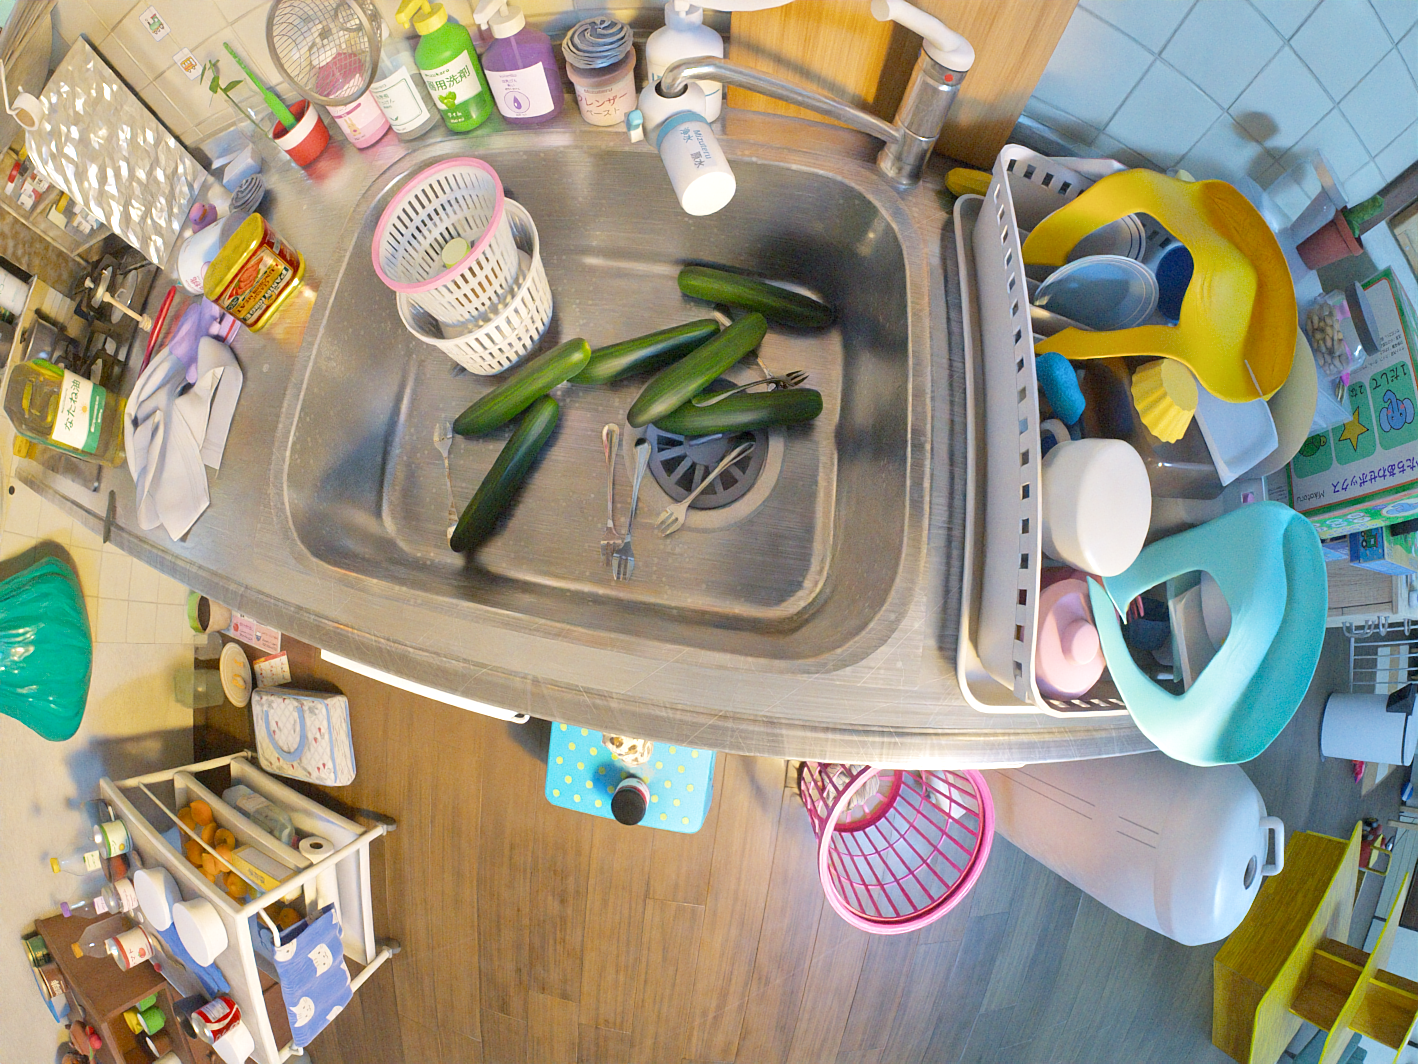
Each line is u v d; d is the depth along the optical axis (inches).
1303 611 8.83
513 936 40.44
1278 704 8.99
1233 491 12.62
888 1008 39.15
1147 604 13.54
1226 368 10.41
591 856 42.27
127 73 8.90
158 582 35.90
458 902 40.85
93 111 7.52
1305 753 41.46
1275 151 9.35
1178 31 8.30
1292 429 9.80
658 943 40.79
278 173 17.54
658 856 42.41
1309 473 14.57
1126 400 11.37
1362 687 42.47
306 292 16.19
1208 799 14.05
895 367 17.13
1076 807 22.56
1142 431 10.86
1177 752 9.88
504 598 17.12
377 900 40.27
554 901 41.33
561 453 22.47
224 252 13.01
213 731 42.29
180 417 14.08
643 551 21.80
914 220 16.71
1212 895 11.88
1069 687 10.41
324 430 17.29
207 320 15.45
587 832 42.68
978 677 13.98
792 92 12.19
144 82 10.24
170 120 13.80
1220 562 9.93
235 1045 13.82
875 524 17.56
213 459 14.88
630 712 13.76
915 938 40.69
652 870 42.15
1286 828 39.30
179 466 14.48
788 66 15.16
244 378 15.59
